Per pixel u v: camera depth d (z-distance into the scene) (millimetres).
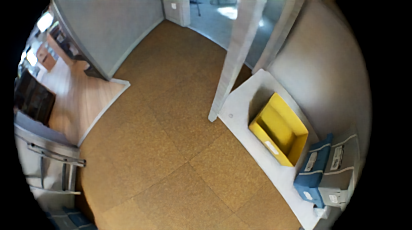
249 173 615
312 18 184
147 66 967
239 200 546
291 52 470
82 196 475
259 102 618
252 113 593
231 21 1364
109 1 446
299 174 409
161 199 563
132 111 796
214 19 1368
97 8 391
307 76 449
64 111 822
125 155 670
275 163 477
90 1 279
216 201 555
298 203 334
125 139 714
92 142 694
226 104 616
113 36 742
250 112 595
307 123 550
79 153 644
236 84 869
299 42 372
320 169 253
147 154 678
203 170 640
